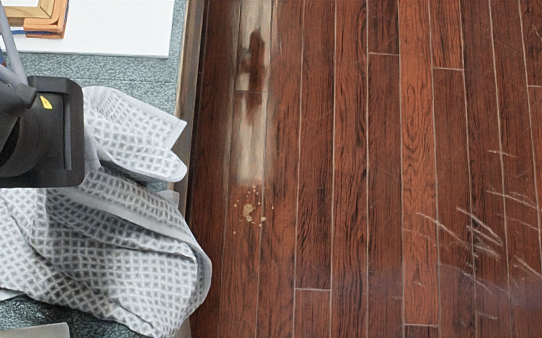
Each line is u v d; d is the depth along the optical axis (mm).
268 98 2092
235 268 1924
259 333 1869
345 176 2019
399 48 2161
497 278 1934
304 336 1869
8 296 975
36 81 738
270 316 1884
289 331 1873
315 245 1951
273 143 2046
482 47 2170
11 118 611
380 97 2104
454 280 1929
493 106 2105
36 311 976
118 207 932
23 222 1000
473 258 1951
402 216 1986
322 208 1986
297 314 1888
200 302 1107
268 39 2157
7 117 607
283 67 2127
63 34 1106
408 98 2105
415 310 1899
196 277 1015
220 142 2043
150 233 994
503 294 1919
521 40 2183
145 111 1076
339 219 1977
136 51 1107
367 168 2030
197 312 1882
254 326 1875
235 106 2081
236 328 1871
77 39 1111
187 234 1021
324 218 1977
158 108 1083
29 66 1101
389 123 2077
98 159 885
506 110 2102
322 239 1957
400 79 2126
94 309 967
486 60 2155
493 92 2120
